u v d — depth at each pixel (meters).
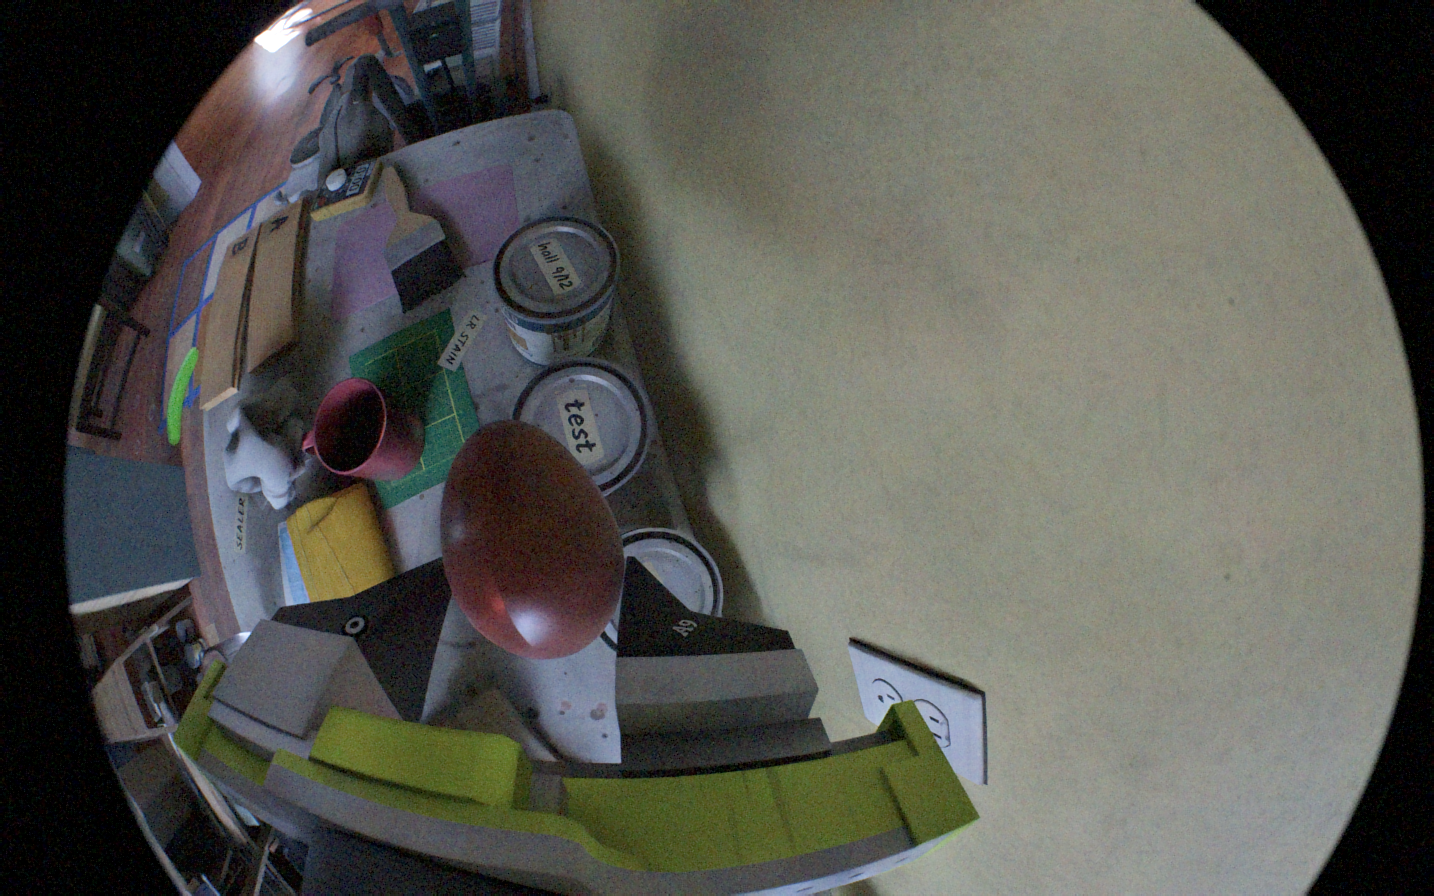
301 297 0.250
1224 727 0.055
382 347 0.306
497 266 0.260
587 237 0.282
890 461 0.185
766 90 0.142
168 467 0.367
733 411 0.324
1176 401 0.066
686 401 0.419
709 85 0.174
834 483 0.233
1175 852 0.060
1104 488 0.095
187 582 0.463
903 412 0.167
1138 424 0.079
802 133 0.142
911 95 0.089
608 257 0.288
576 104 0.449
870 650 0.250
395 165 0.278
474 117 0.533
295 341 0.248
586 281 0.285
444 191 0.313
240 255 0.170
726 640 0.085
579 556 0.105
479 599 0.095
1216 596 0.063
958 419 0.142
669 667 0.073
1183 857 0.054
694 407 0.403
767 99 0.146
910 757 0.070
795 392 0.237
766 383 0.263
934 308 0.132
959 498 0.154
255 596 0.236
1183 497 0.070
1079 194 0.065
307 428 0.269
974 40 0.055
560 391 0.281
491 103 0.624
